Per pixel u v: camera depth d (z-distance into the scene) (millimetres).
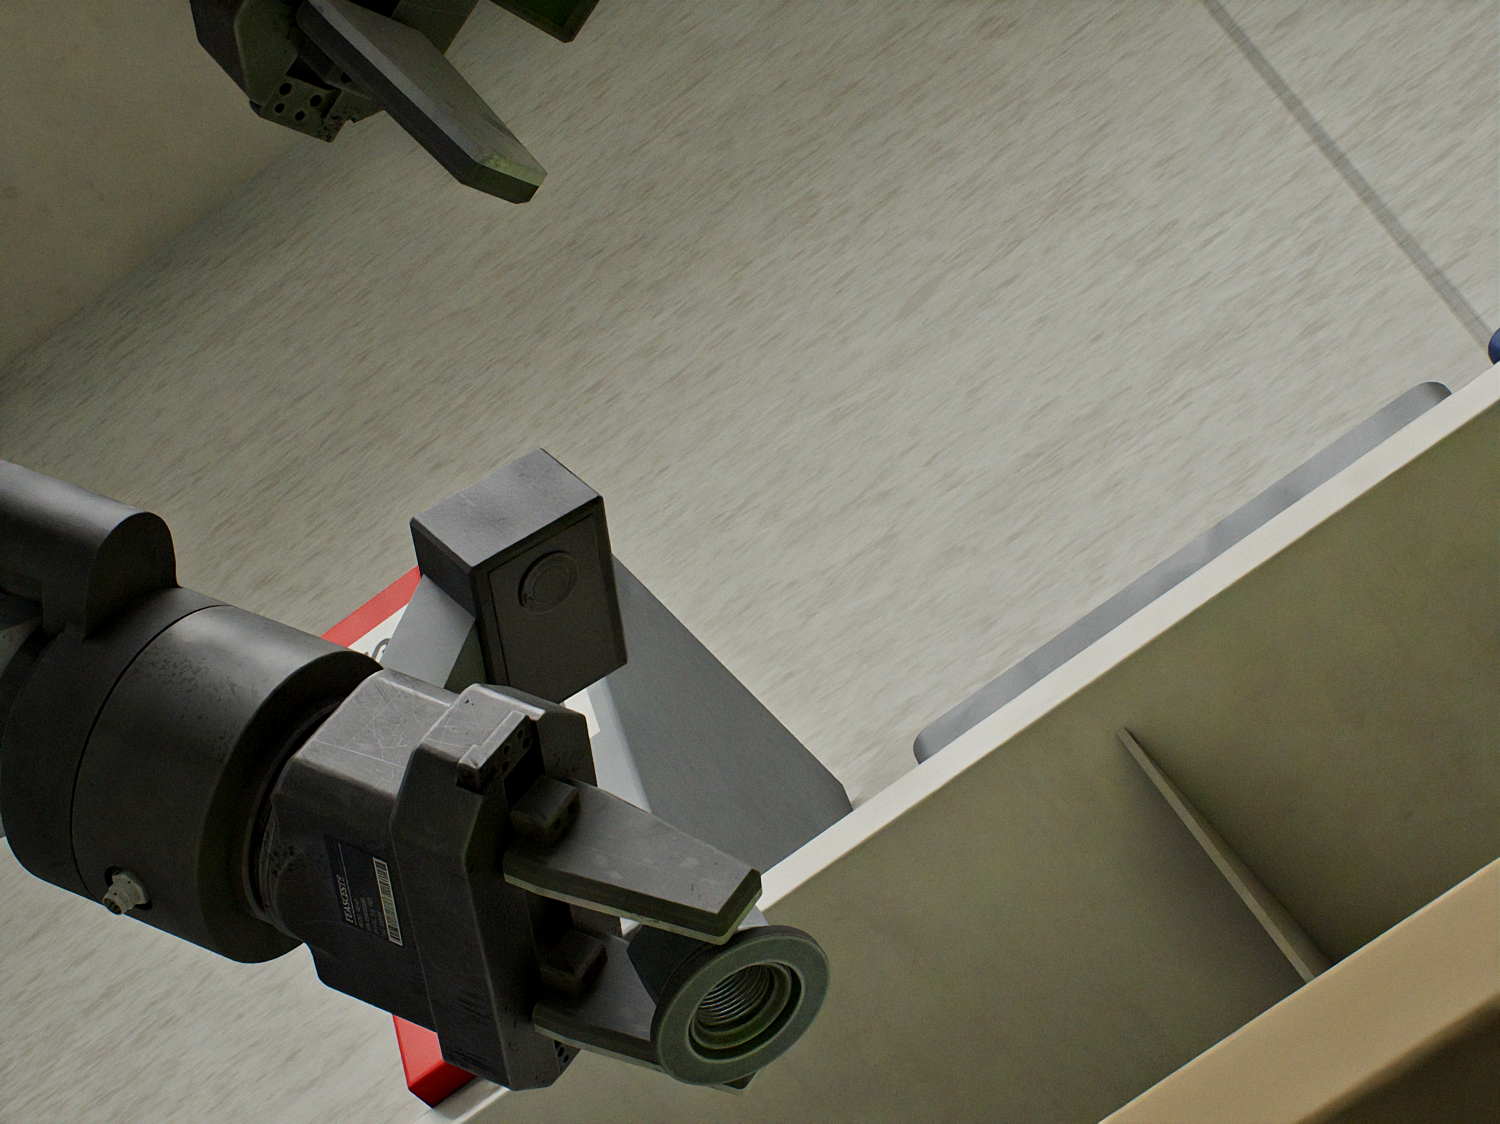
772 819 1525
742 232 2116
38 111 2494
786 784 1597
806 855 1297
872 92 2129
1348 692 1301
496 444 2129
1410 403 1302
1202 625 1260
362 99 691
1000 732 1276
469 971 803
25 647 860
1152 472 1739
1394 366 1682
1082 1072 1393
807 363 1984
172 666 832
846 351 1968
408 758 801
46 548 843
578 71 2374
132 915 849
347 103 689
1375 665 1296
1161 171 1897
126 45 2480
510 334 2204
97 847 831
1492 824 1366
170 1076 1910
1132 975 1366
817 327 2001
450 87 660
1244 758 1308
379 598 1562
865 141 2098
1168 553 1692
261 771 822
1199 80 1931
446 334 2253
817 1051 1345
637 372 2086
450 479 2135
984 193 1986
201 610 854
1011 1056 1376
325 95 686
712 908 765
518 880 786
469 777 770
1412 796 1345
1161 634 1259
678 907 767
